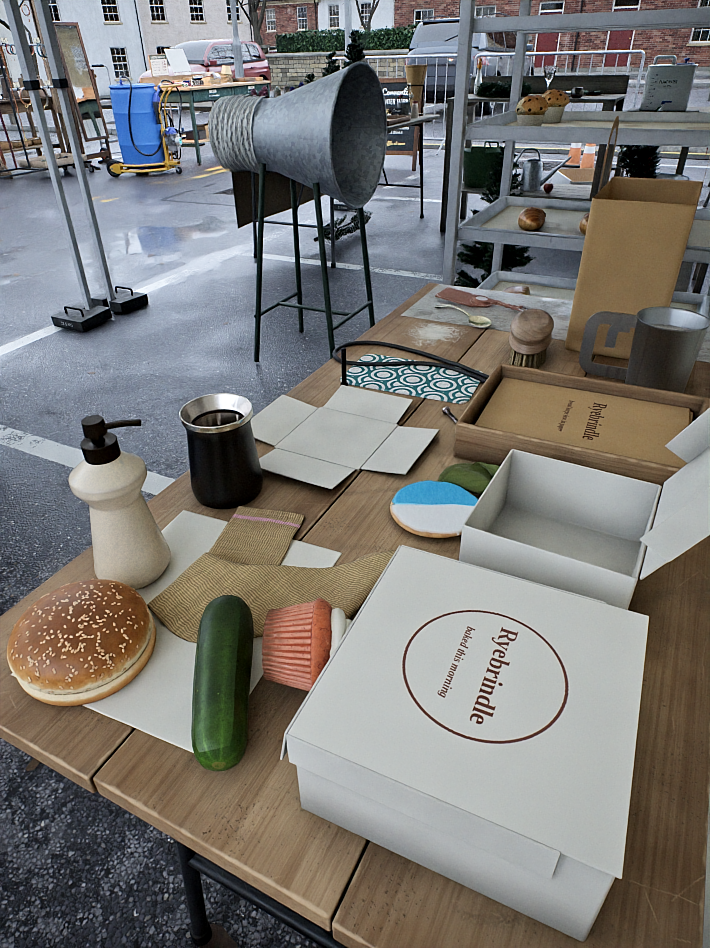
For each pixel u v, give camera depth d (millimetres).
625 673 416
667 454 730
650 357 888
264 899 830
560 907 356
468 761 367
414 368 1023
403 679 416
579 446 749
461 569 502
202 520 706
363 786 375
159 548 613
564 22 1248
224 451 682
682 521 459
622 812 341
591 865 320
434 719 391
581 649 433
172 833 435
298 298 3016
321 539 674
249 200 4251
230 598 531
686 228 905
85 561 654
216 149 2494
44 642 497
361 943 370
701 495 443
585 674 416
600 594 532
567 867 333
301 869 403
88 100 7727
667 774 449
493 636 445
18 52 2717
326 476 759
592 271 993
